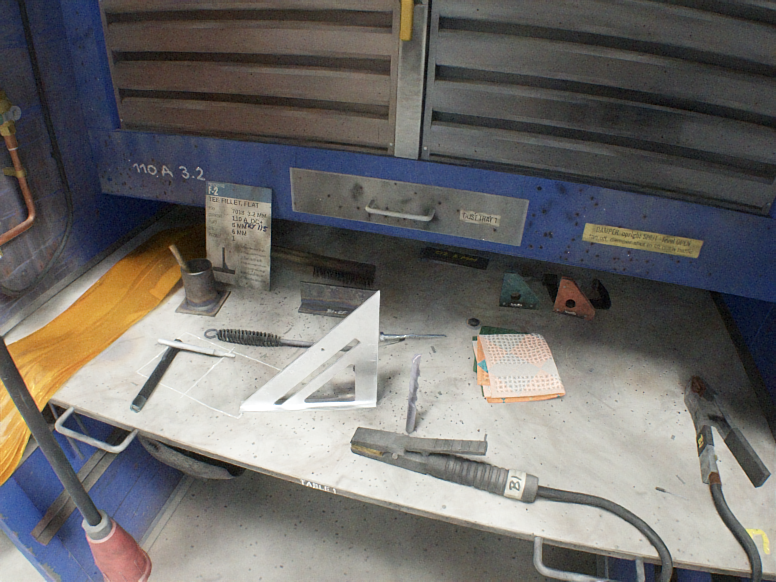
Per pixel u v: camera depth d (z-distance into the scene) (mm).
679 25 625
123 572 657
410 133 807
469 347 878
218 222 977
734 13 621
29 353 811
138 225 1200
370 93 801
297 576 1372
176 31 819
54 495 1036
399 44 733
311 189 905
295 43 783
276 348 857
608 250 820
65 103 905
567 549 1460
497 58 718
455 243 892
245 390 771
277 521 1518
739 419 741
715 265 779
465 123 826
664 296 1037
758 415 747
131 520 1343
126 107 933
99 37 850
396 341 878
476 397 777
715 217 737
